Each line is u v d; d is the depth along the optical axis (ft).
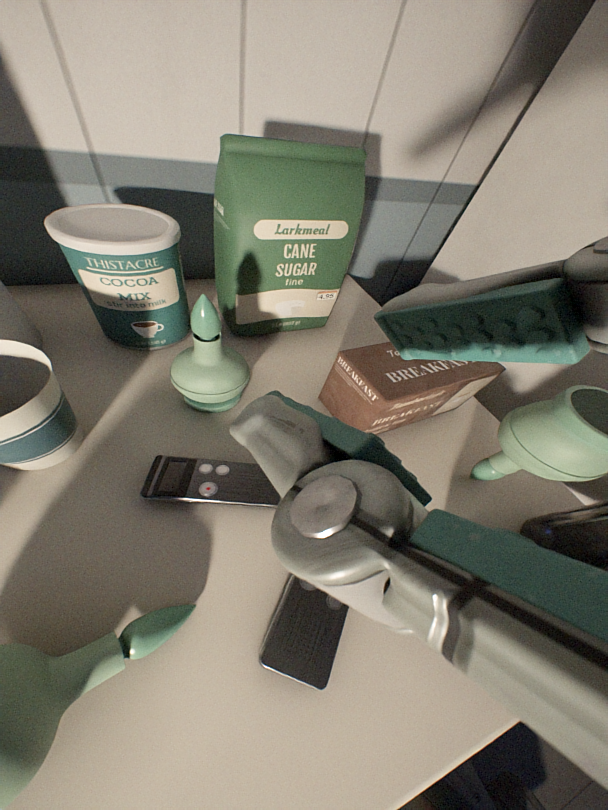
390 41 0.928
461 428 1.014
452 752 0.516
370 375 0.764
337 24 0.864
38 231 1.068
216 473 0.744
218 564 0.651
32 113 0.832
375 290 1.858
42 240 1.095
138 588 0.604
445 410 1.019
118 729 0.481
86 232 0.742
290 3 0.806
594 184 0.962
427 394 0.779
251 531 0.705
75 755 0.458
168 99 0.889
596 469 0.567
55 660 0.460
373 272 1.726
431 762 0.505
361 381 0.768
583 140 0.960
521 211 1.160
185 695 0.516
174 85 0.868
